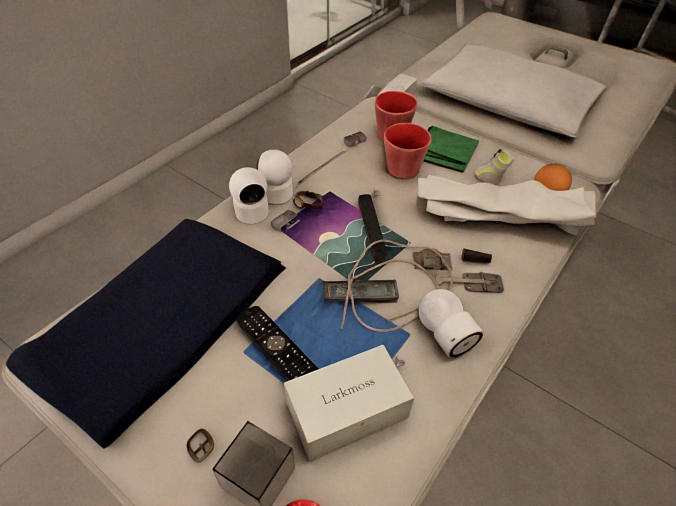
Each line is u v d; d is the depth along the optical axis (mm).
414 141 1189
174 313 887
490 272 995
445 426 789
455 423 796
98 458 749
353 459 743
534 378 1536
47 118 1687
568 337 1639
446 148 1254
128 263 1808
